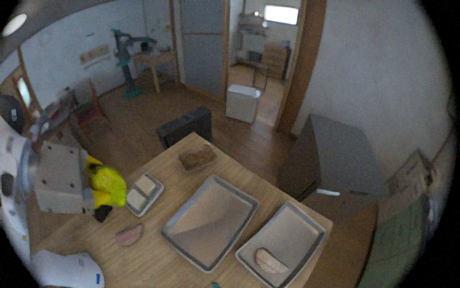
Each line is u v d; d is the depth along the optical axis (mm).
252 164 1576
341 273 498
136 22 2718
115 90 3217
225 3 1413
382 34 492
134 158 1591
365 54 751
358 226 818
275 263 270
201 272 275
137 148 1718
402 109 609
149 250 309
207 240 354
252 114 2013
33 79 1126
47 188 69
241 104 1990
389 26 376
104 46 2421
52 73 1571
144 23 2902
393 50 472
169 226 372
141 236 341
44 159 87
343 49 905
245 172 554
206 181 484
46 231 489
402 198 493
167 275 254
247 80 3437
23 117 81
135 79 3616
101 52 2427
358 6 523
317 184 586
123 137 1865
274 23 3086
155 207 429
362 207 552
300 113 1642
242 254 318
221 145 1796
